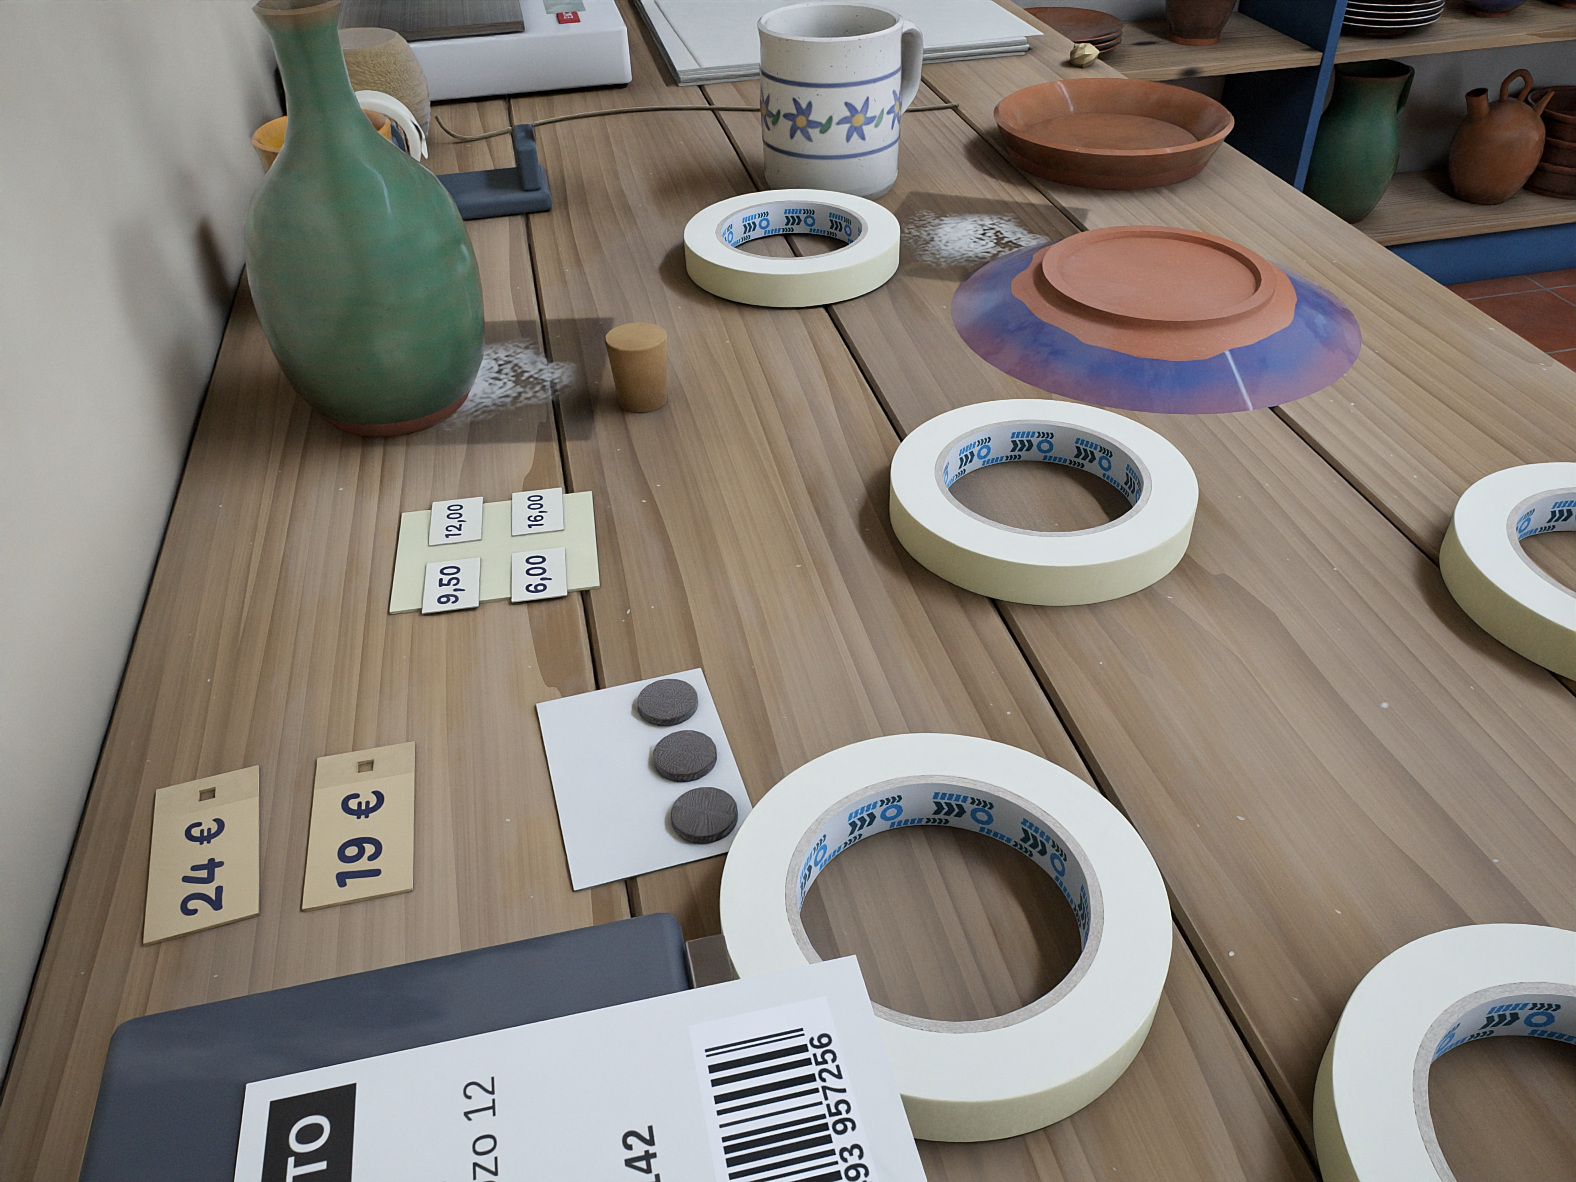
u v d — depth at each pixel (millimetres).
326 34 464
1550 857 349
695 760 381
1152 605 441
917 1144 289
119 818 374
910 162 798
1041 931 334
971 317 614
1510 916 334
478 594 452
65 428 417
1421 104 2736
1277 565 457
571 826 366
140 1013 321
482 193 740
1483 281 2689
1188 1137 288
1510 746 383
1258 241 687
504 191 742
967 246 688
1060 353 572
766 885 325
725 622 439
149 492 490
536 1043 228
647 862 355
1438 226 2580
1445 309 617
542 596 450
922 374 578
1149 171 740
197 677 423
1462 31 2357
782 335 612
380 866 356
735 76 943
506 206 737
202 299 611
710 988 236
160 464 508
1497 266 2679
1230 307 572
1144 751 385
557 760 387
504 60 903
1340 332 590
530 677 419
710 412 555
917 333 610
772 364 589
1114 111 838
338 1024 233
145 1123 218
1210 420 539
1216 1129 290
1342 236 690
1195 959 332
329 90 474
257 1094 221
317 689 417
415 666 425
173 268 571
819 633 433
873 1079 220
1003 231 703
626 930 248
